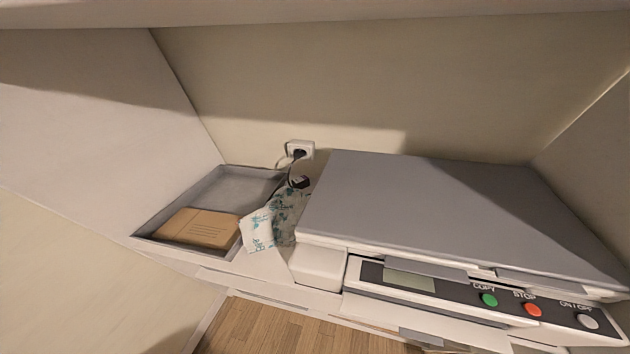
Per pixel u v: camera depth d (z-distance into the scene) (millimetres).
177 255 477
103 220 432
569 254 273
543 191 375
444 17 331
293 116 550
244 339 871
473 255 275
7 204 332
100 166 409
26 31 296
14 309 361
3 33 279
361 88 450
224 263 457
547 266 260
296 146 585
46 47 316
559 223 315
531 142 456
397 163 463
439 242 293
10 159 304
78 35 345
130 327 574
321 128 560
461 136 483
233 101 558
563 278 250
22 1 76
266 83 494
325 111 516
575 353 313
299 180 636
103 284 488
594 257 268
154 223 523
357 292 348
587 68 338
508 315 264
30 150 320
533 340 319
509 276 256
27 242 360
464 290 290
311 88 477
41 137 328
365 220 329
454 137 489
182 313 758
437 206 350
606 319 257
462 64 374
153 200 528
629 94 311
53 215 385
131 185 471
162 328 682
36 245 371
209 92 553
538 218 324
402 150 554
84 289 454
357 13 176
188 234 508
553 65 345
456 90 409
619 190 300
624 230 285
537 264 262
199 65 498
